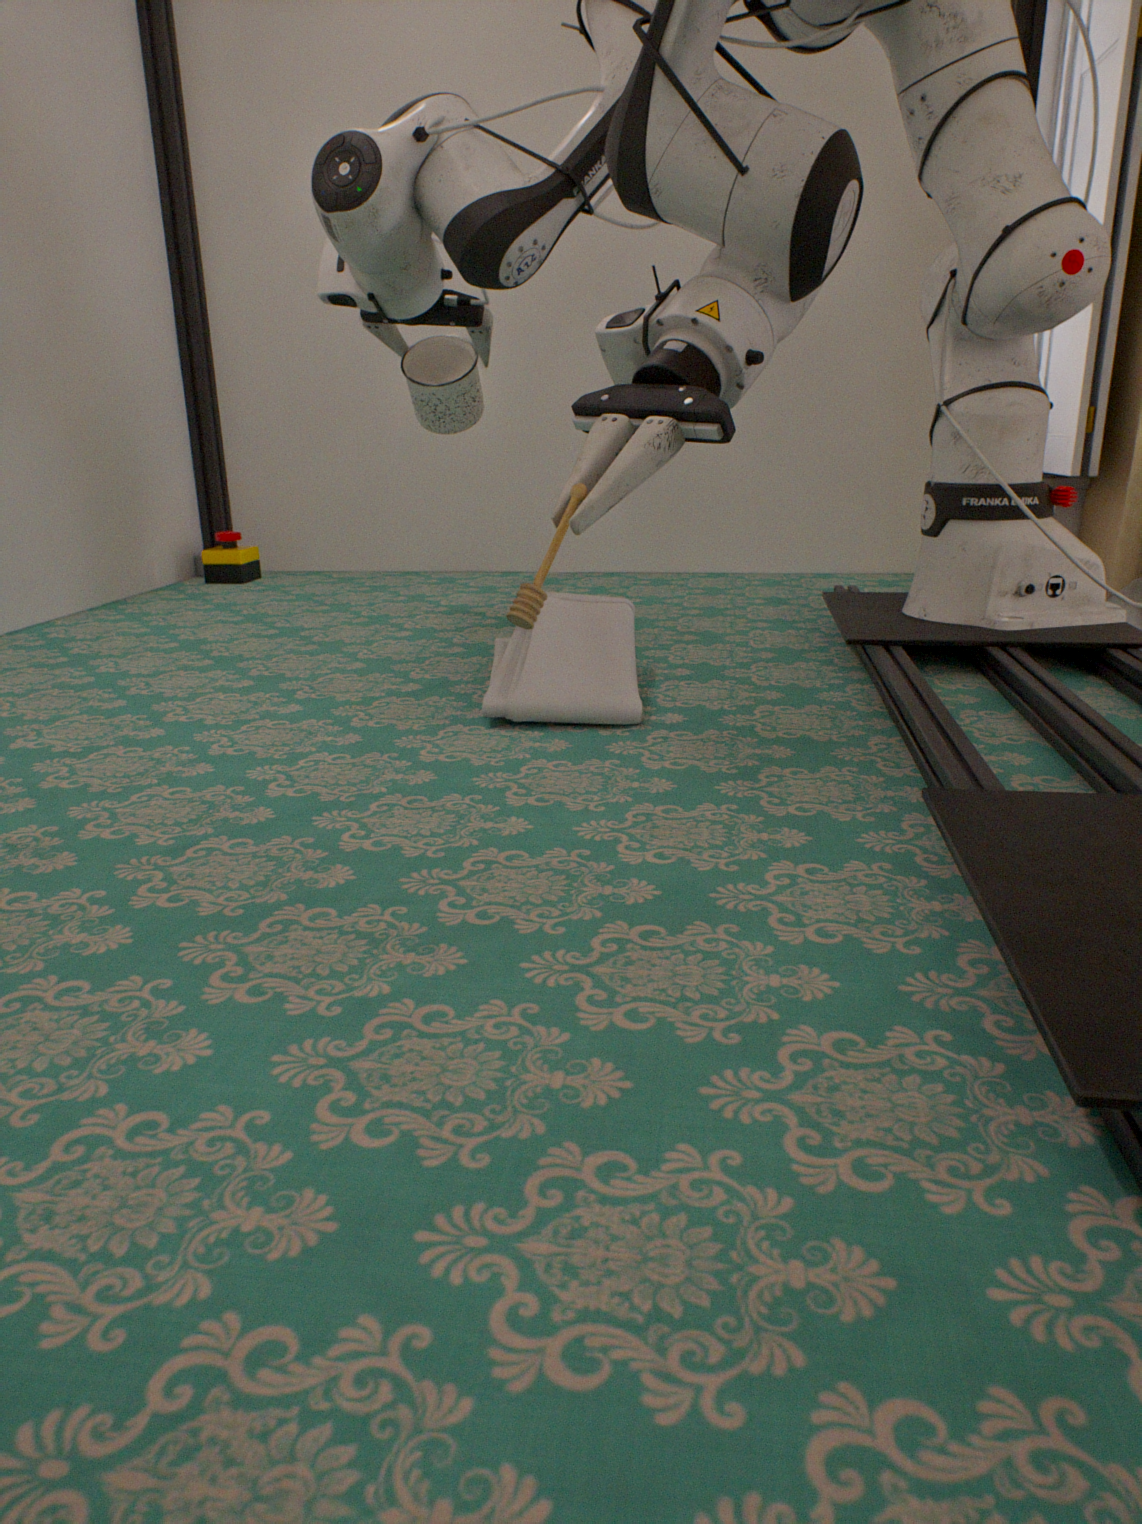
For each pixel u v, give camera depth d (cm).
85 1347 29.0
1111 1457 25.5
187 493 173.8
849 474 163.9
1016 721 86.3
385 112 157.7
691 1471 25.3
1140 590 187.3
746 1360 28.3
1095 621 106.6
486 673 105.9
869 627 106.9
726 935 51.5
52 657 116.8
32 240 133.7
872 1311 29.7
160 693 100.2
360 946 51.0
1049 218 90.9
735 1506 24.5
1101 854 51.2
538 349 165.0
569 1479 25.2
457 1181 35.1
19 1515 24.6
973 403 102.8
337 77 157.2
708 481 167.4
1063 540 106.3
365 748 82.1
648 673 104.7
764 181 69.5
